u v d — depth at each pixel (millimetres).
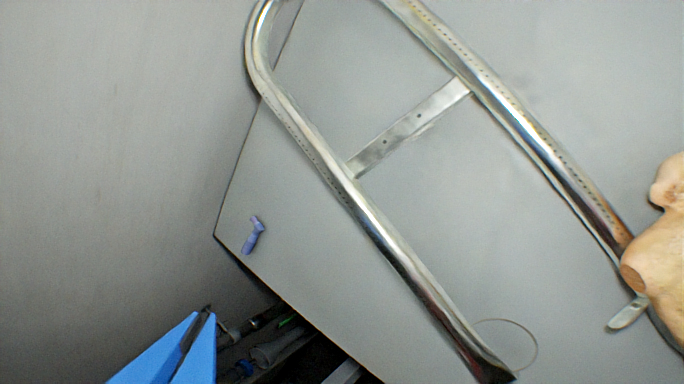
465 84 193
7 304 269
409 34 235
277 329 1122
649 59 163
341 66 269
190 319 174
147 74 253
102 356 438
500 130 216
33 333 313
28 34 173
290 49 292
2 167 205
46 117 210
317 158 235
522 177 215
